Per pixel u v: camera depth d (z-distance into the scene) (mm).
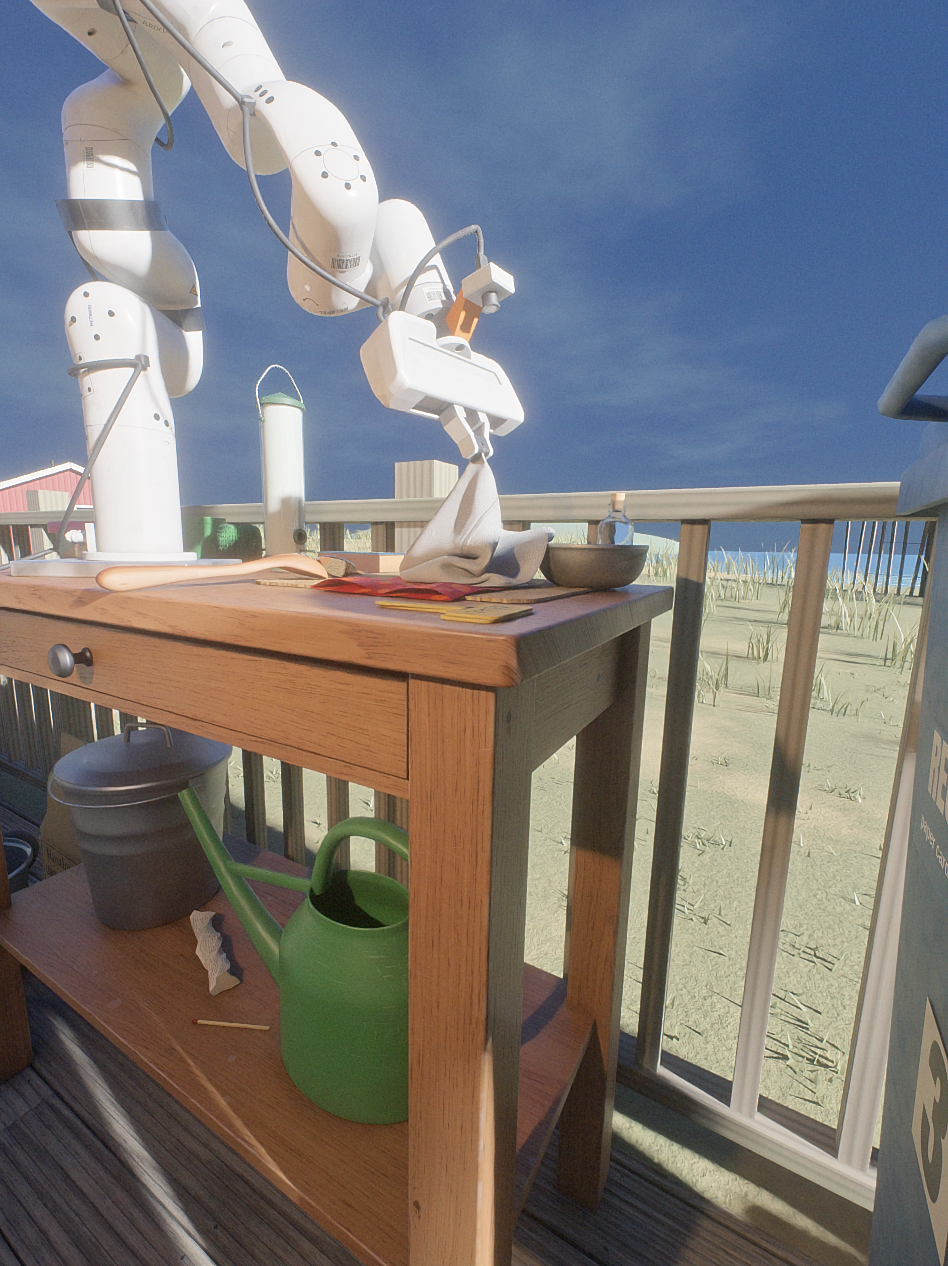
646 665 645
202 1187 759
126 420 625
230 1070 615
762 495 604
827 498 575
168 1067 617
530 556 528
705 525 661
